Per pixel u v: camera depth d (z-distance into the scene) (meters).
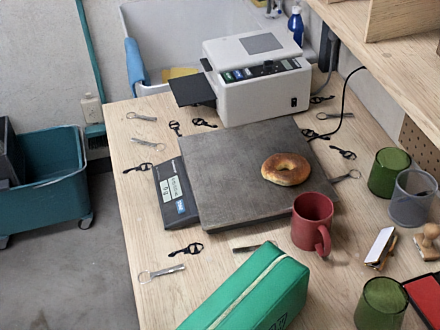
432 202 1.116
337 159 1.230
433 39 0.715
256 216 1.047
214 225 1.035
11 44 1.954
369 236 1.058
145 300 0.974
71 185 2.036
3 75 2.031
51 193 2.037
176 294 0.980
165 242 1.073
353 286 0.974
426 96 0.620
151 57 2.109
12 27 1.911
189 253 1.049
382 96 1.282
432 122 0.585
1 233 2.126
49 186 2.006
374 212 1.104
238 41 1.348
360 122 1.327
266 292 0.816
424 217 1.083
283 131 1.236
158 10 1.990
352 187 1.161
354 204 1.123
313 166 1.143
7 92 2.086
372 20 0.693
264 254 0.870
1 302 2.008
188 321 0.791
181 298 0.973
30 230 2.270
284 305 0.827
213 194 1.096
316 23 1.583
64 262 2.133
